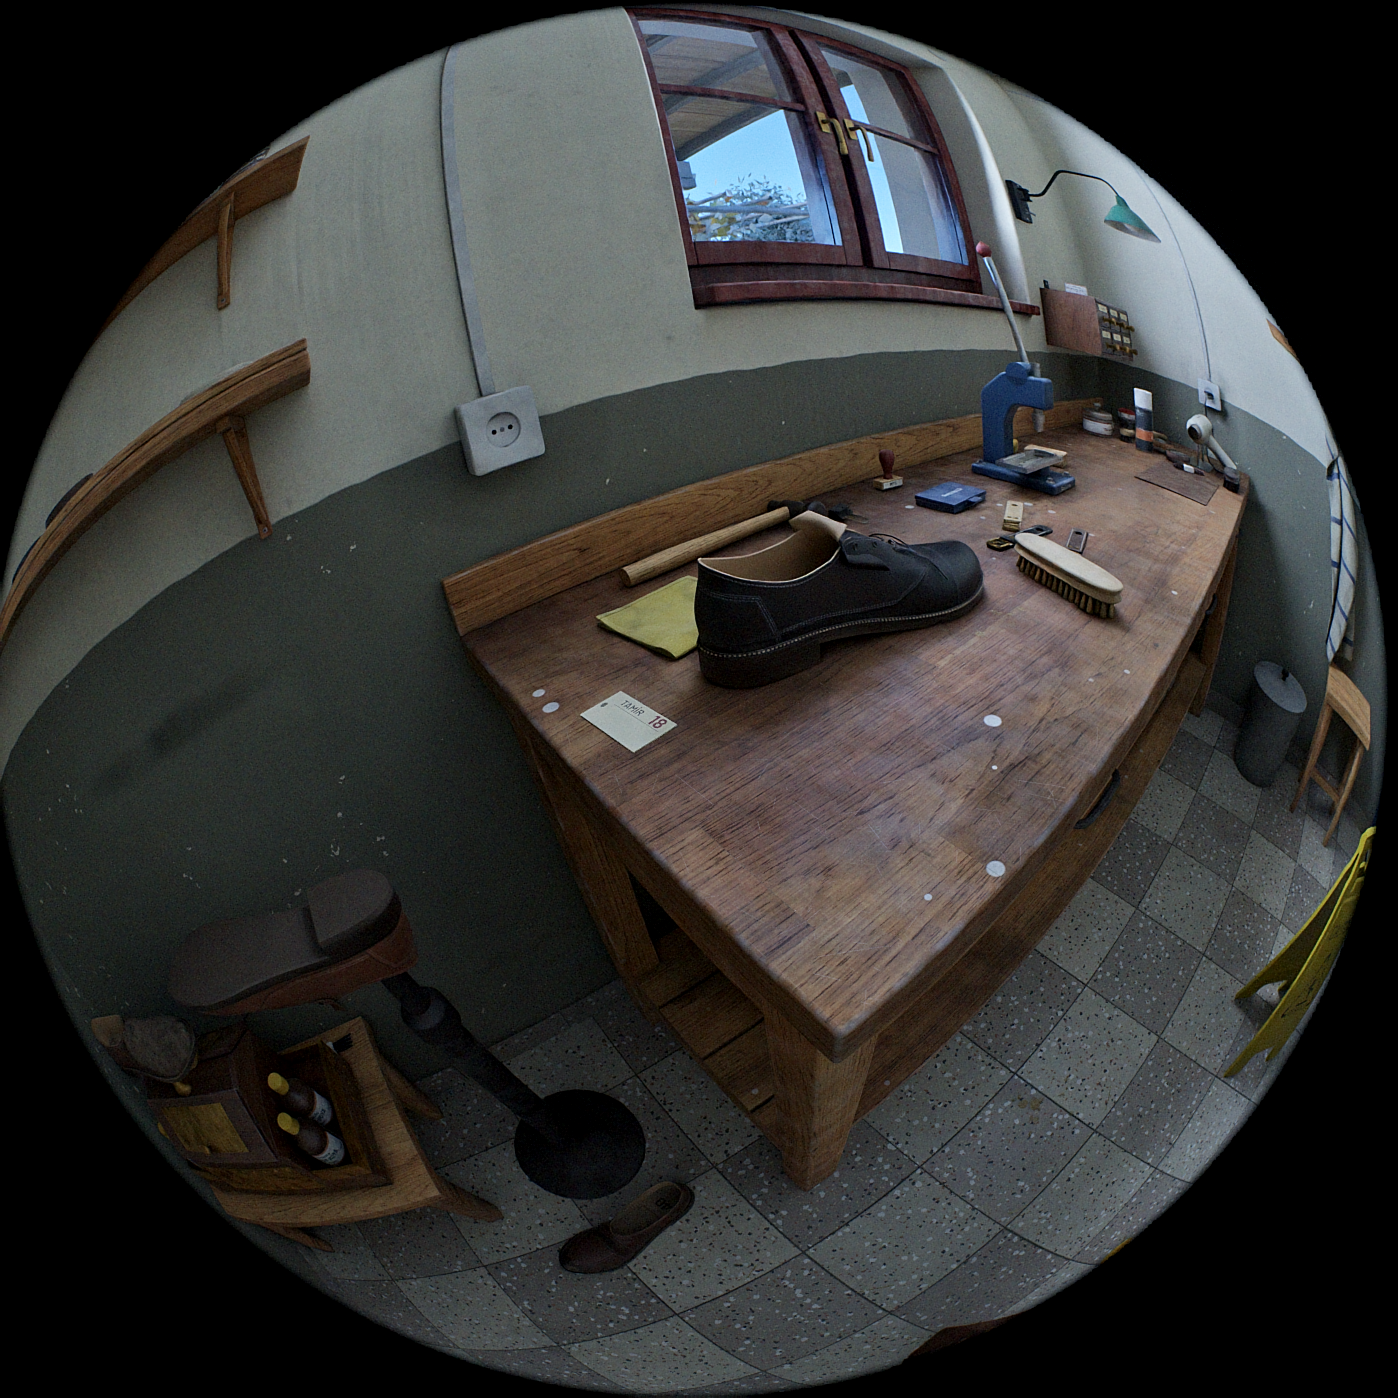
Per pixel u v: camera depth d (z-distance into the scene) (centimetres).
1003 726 42.4
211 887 60.3
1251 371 79.1
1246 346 74.1
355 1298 40.5
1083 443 113.4
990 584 60.5
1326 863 79.7
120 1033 36.6
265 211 31.2
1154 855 115.8
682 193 69.3
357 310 47.2
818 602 50.1
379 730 69.4
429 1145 88.3
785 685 51.0
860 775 41.1
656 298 66.0
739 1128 90.3
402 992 53.1
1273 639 116.1
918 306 89.6
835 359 84.9
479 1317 50.0
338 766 67.6
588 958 107.4
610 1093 99.3
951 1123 81.6
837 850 36.2
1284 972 60.8
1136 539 67.1
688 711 50.1
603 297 62.4
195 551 47.3
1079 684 44.6
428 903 82.9
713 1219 74.6
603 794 43.6
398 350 52.5
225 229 24.7
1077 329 106.0
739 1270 64.2
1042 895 98.0
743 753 44.9
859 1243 65.0
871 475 95.1
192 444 39.3
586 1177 81.9
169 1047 38.5
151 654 47.2
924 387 98.3
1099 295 118.2
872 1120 86.6
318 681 62.4
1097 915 108.8
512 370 61.1
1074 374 130.3
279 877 66.9
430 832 78.9
